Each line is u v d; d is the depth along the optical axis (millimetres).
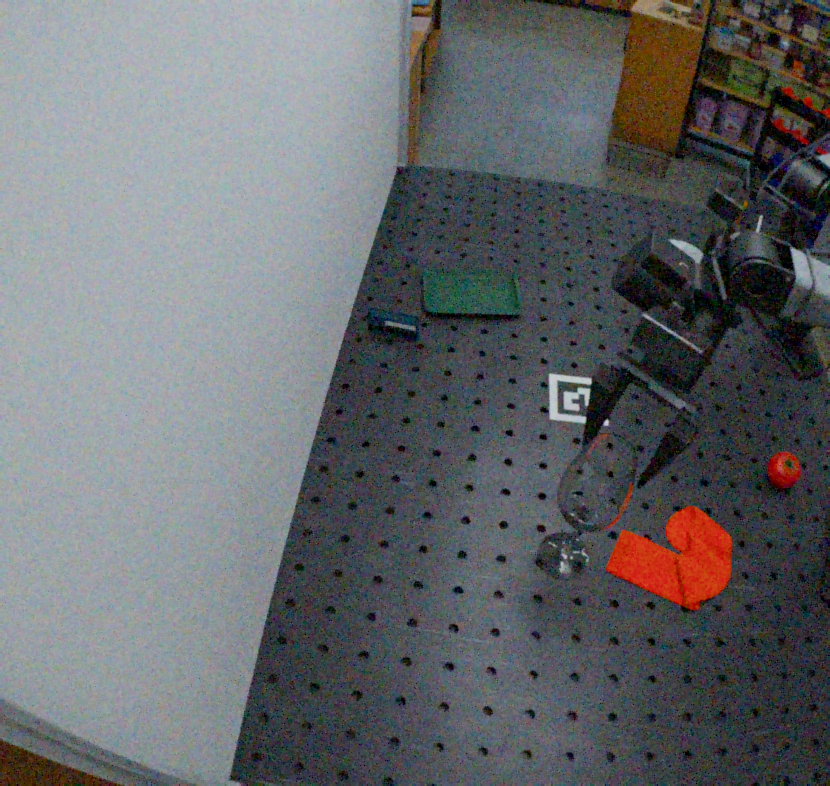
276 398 696
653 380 607
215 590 547
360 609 749
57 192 254
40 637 268
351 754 629
